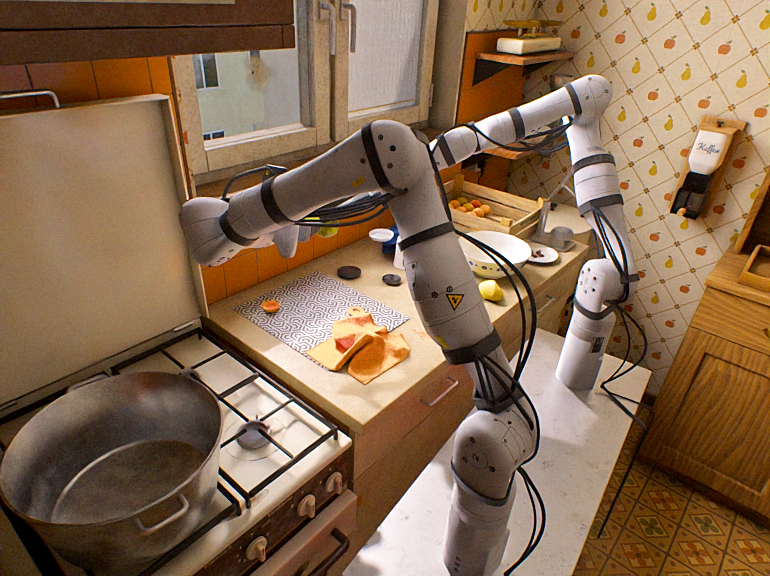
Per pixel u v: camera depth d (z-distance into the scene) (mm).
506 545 899
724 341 1719
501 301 1482
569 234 1771
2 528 820
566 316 2293
